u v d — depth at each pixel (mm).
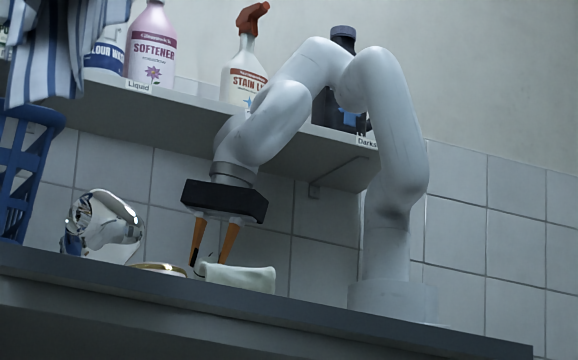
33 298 2382
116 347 2748
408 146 2734
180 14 3326
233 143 2748
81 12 1651
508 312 3490
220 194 2753
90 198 2529
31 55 1729
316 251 3311
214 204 2750
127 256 2496
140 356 2798
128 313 2445
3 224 2707
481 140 3594
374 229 2792
